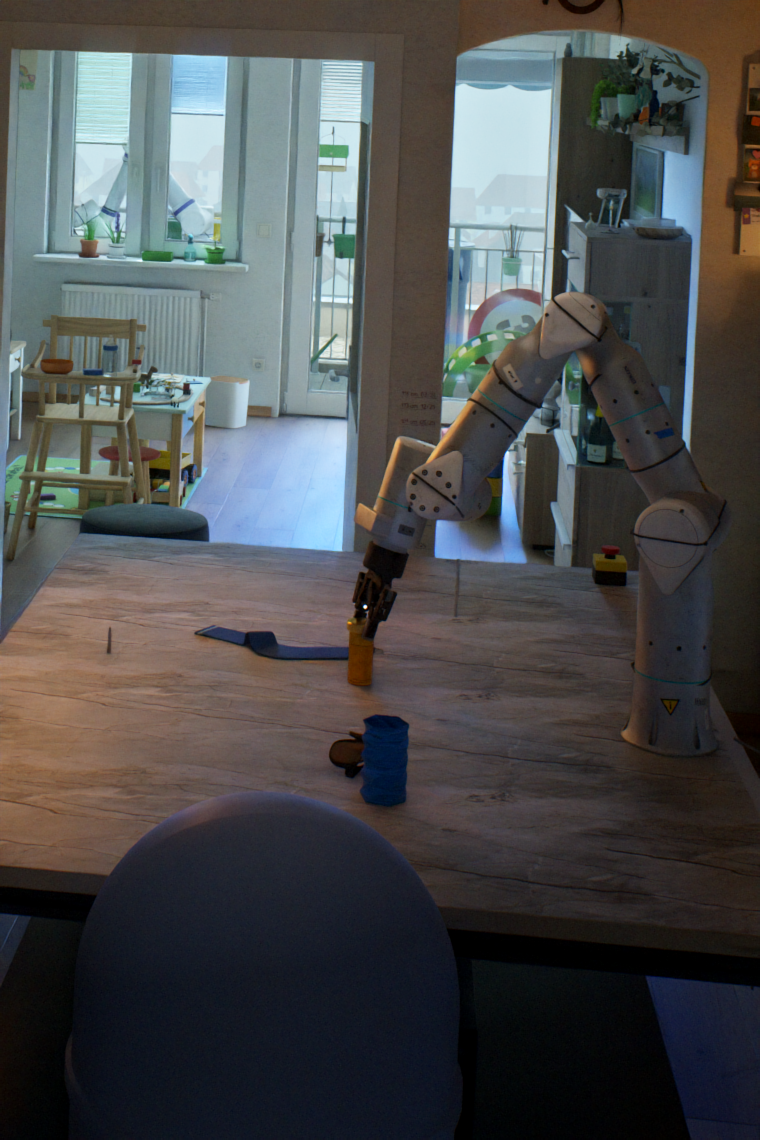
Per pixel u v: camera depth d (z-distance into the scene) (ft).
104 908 7.243
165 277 35.668
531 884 8.542
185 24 15.453
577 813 9.404
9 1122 9.913
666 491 10.611
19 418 32.283
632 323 21.968
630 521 22.062
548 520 25.762
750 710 18.708
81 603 12.833
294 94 35.489
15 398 32.270
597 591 13.622
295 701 10.956
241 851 7.068
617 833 9.168
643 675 10.419
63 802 9.308
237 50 15.384
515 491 28.033
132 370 25.070
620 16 18.631
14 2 15.662
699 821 9.357
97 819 9.110
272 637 12.057
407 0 15.174
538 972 11.817
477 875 8.618
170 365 35.408
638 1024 11.201
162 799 9.393
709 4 18.498
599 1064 10.723
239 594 13.201
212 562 14.051
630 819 9.351
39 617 12.466
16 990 11.344
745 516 18.641
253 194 35.353
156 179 35.719
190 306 35.304
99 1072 6.997
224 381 34.151
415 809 9.381
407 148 15.221
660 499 10.447
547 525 25.766
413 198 15.230
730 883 8.630
